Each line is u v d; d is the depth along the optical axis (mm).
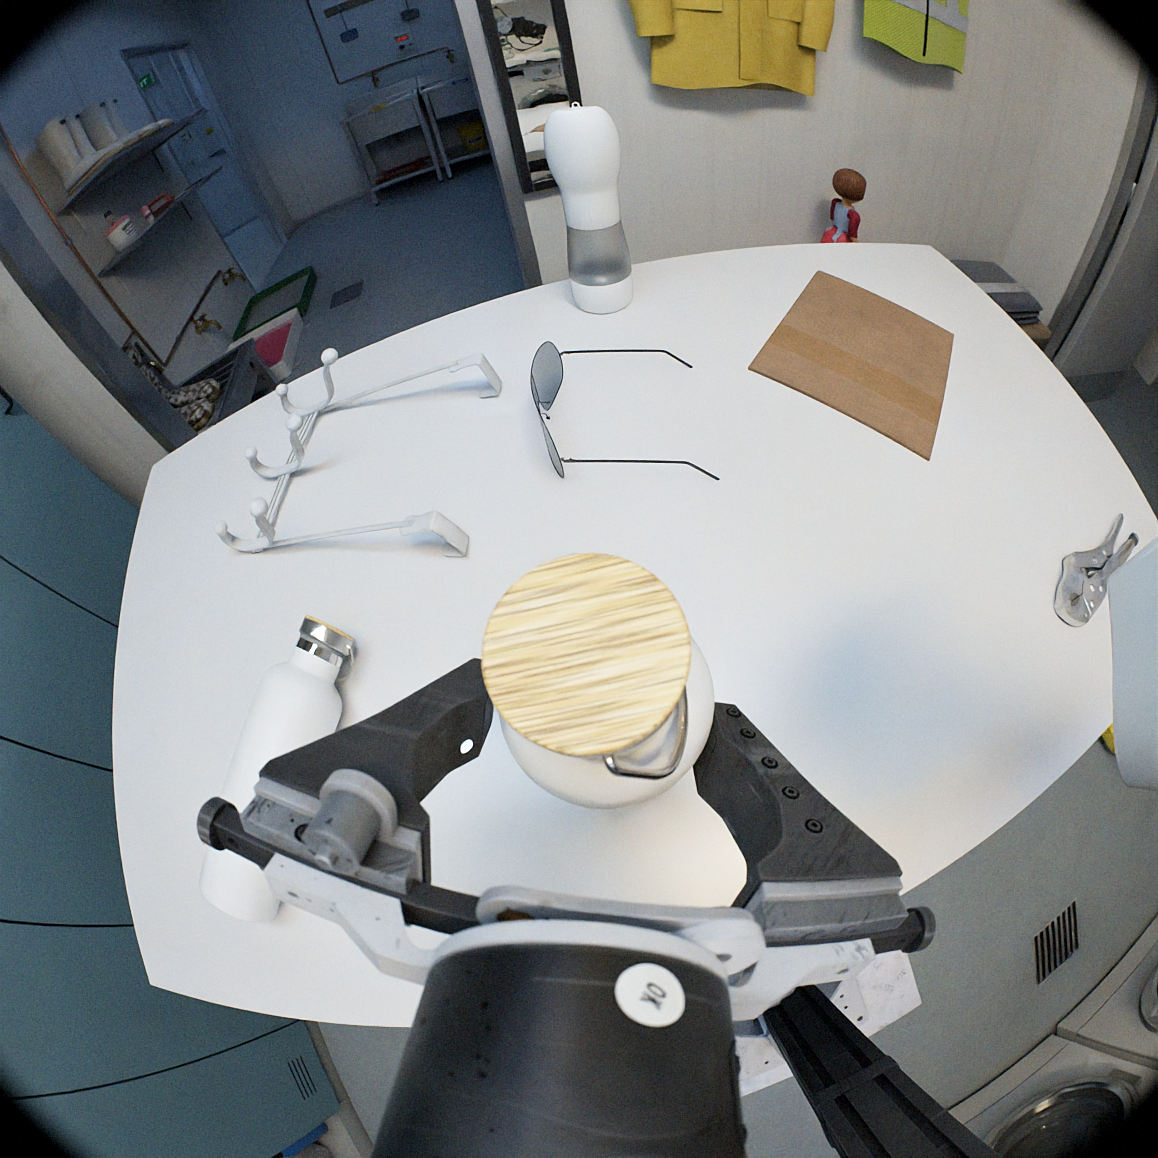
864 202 836
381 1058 744
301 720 320
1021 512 370
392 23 1590
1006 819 263
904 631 347
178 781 368
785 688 345
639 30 429
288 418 411
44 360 554
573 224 440
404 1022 263
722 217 877
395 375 551
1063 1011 442
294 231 2857
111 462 902
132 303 1180
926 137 623
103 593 702
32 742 419
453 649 393
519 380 513
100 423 790
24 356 504
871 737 318
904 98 534
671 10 388
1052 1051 342
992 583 348
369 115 2031
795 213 874
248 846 81
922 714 317
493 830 330
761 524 404
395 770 106
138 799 362
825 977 75
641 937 61
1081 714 277
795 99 591
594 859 313
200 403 1240
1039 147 521
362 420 525
